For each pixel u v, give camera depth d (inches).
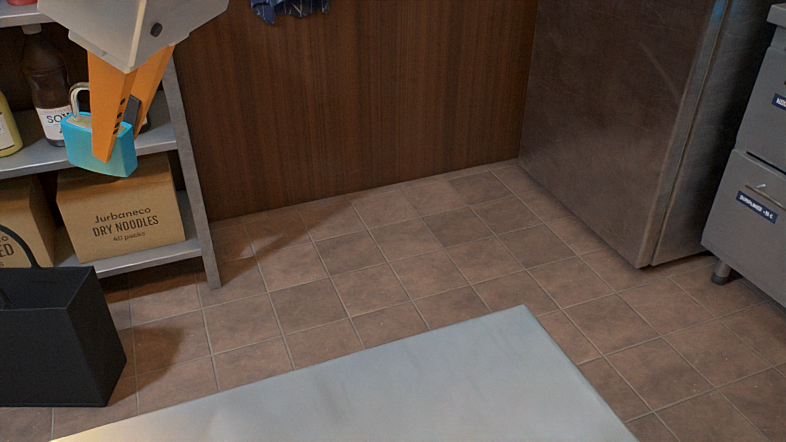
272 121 83.53
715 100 65.51
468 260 81.08
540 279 77.90
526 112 92.36
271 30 76.93
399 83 87.48
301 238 85.20
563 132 84.73
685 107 64.45
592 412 20.90
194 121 79.58
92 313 59.67
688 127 66.28
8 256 67.29
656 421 60.53
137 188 68.44
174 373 65.80
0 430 60.11
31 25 57.94
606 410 20.96
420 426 20.48
